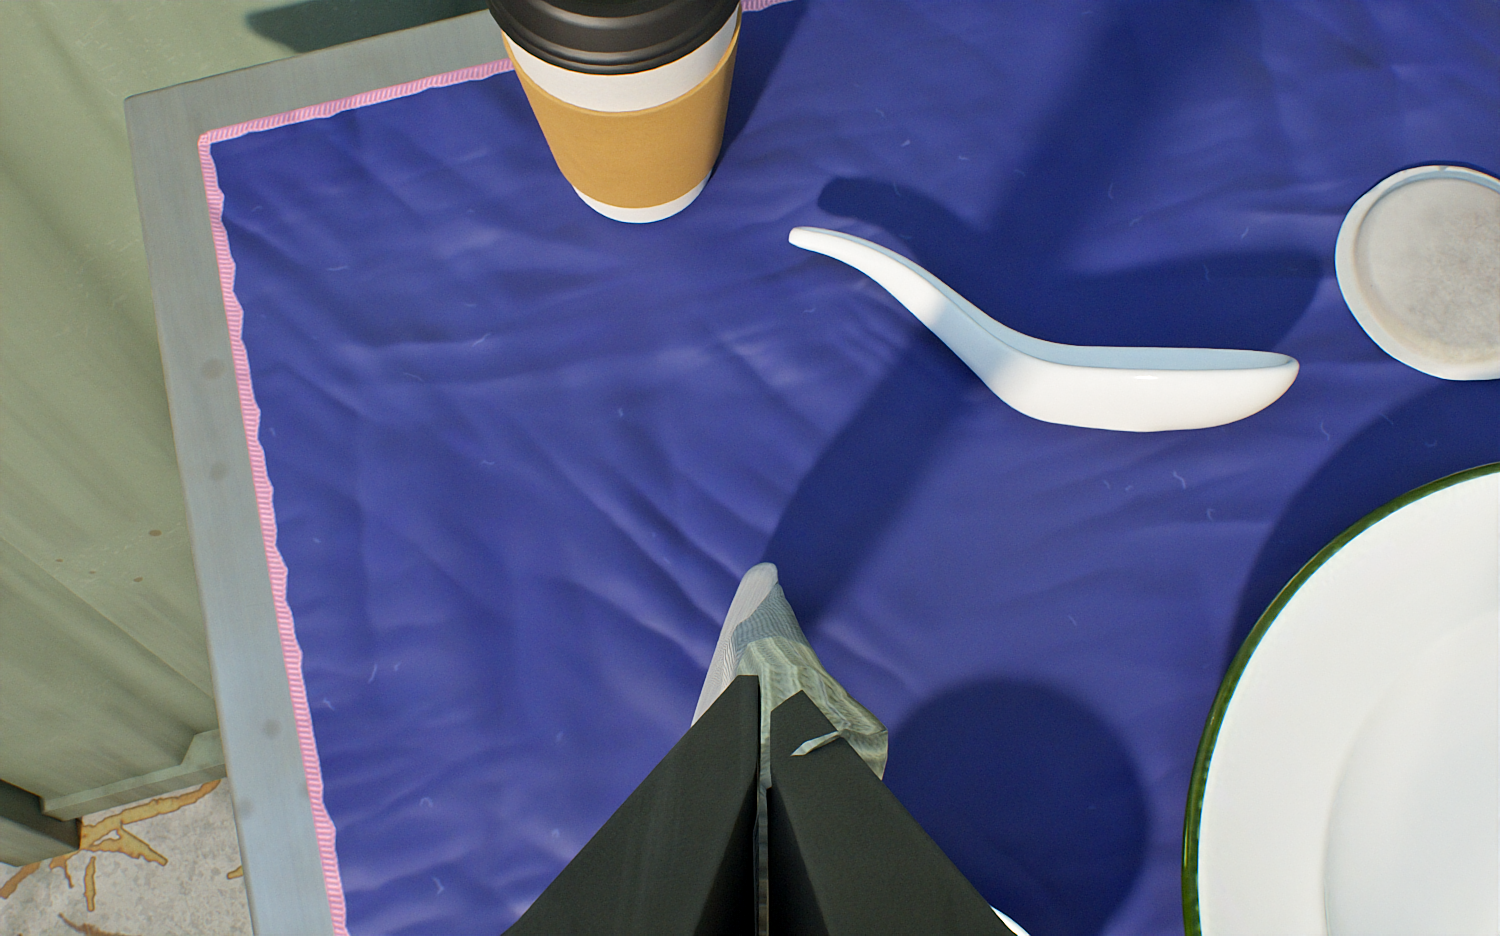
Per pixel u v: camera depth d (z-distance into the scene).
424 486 0.455
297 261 0.481
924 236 0.483
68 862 1.432
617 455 0.458
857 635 0.438
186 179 0.493
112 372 0.775
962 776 0.424
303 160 0.494
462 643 0.438
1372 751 0.407
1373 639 0.409
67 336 0.731
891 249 0.481
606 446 0.459
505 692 0.433
